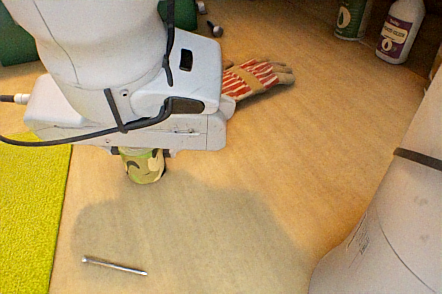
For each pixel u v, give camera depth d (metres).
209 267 0.305
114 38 0.168
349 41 0.653
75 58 0.179
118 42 0.174
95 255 0.319
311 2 0.834
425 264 0.144
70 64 0.185
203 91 0.231
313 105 0.492
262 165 0.402
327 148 0.420
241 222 0.341
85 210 0.362
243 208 0.354
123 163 0.379
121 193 0.378
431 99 0.133
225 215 0.348
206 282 0.294
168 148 0.343
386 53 0.574
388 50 0.568
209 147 0.336
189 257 0.313
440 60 0.449
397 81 0.533
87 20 0.151
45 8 0.143
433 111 0.129
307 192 0.367
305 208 0.350
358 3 0.604
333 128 0.449
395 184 0.158
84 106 0.222
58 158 0.419
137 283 0.296
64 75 0.194
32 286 0.291
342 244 0.253
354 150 0.415
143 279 0.299
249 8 0.820
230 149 0.427
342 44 0.644
